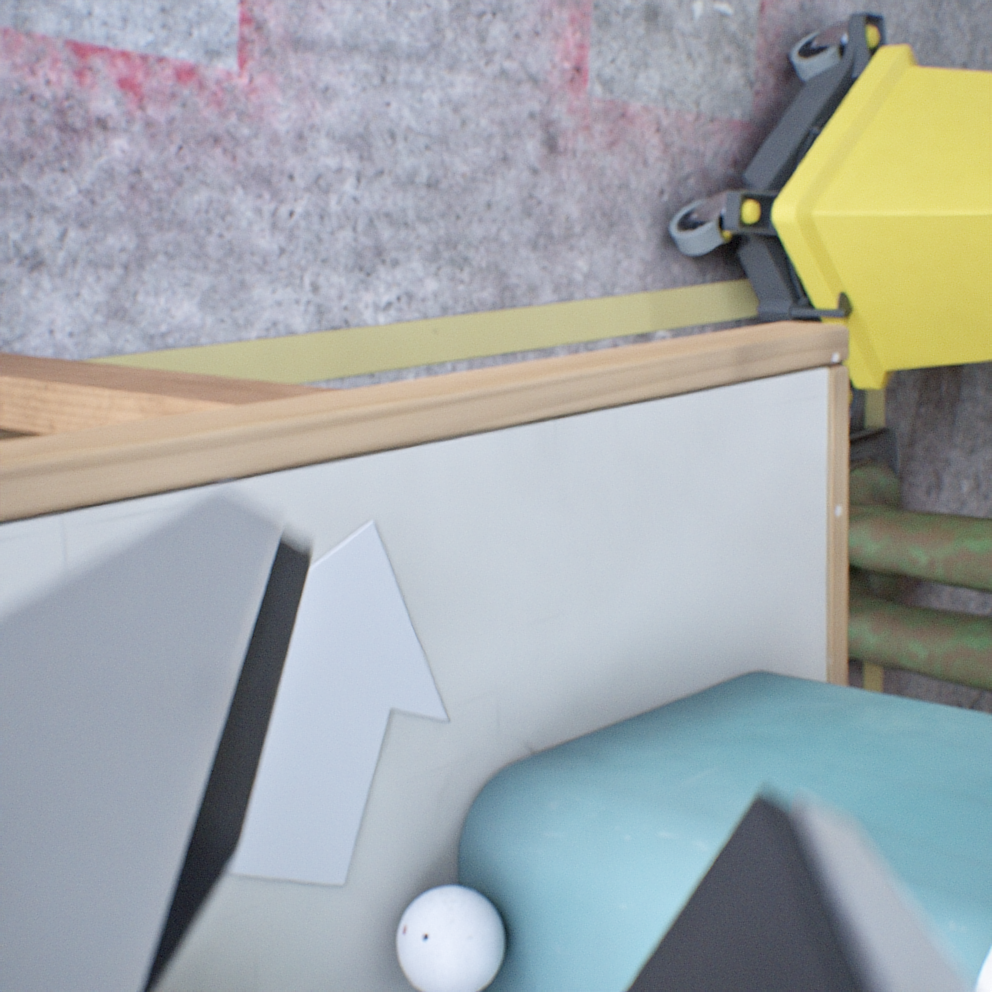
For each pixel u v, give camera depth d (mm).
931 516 2159
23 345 1495
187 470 594
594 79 1975
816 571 880
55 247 1507
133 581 69
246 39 1627
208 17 1594
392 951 692
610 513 759
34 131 1482
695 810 662
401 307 1802
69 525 564
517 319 1928
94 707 57
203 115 1601
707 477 806
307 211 1699
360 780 667
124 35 1534
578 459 740
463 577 697
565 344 1991
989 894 577
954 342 2102
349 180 1733
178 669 63
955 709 772
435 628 689
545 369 736
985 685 2086
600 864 657
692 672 815
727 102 2154
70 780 52
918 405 2557
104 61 1523
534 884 678
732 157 2174
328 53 1697
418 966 668
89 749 55
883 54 2157
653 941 635
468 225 1858
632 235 2054
